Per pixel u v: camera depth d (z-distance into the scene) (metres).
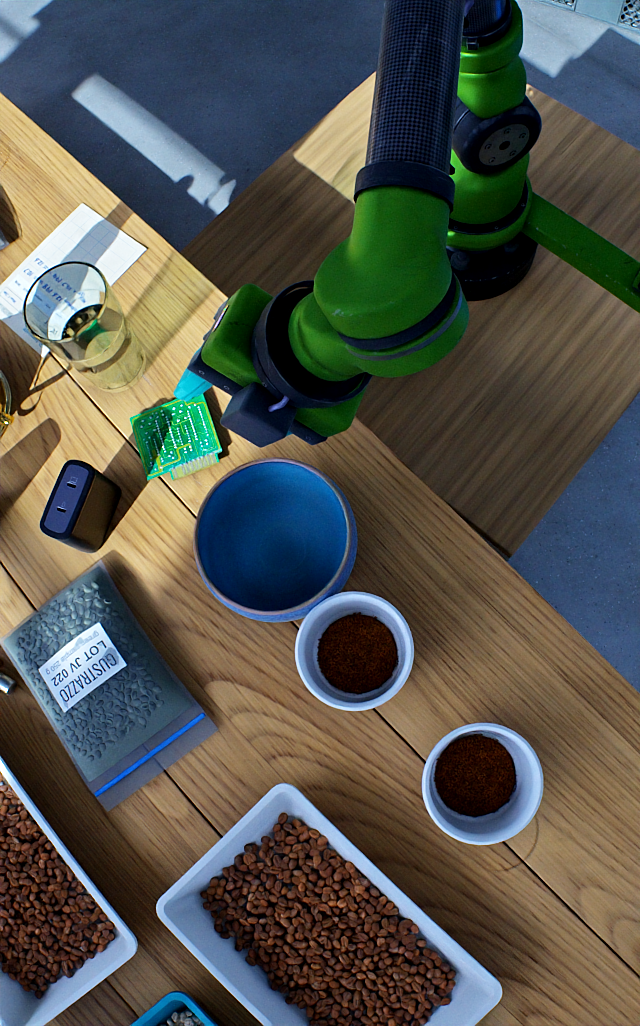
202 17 1.999
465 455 0.778
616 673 0.547
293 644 0.578
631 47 1.827
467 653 0.563
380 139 0.311
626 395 0.778
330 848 0.530
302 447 0.621
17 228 0.717
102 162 1.874
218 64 1.933
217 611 0.591
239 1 2.004
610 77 1.801
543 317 0.812
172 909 0.507
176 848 0.544
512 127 0.607
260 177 0.900
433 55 0.303
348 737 0.555
